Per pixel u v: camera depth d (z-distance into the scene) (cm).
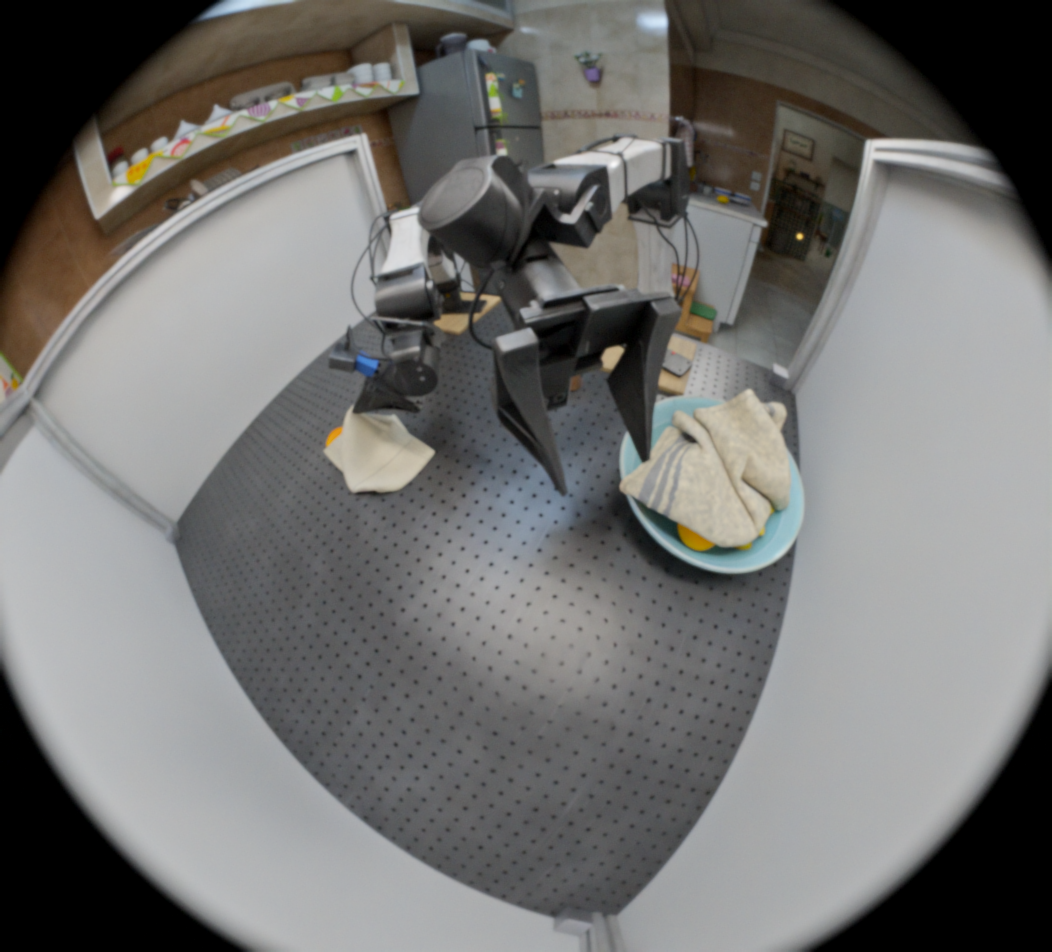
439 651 37.6
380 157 107.5
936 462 13.3
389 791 25.4
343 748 28.8
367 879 11.0
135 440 37.3
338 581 43.8
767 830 10.2
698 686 31.5
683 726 28.8
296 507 52.4
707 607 37.4
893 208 14.0
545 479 51.4
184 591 39.6
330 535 48.6
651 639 36.2
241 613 40.2
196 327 44.7
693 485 35.8
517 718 32.1
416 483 53.1
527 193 15.2
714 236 135.6
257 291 56.1
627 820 21.9
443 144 100.0
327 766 26.6
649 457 23.2
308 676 34.9
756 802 14.9
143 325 30.7
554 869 17.9
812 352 48.5
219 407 59.2
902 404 20.0
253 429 68.1
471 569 44.0
